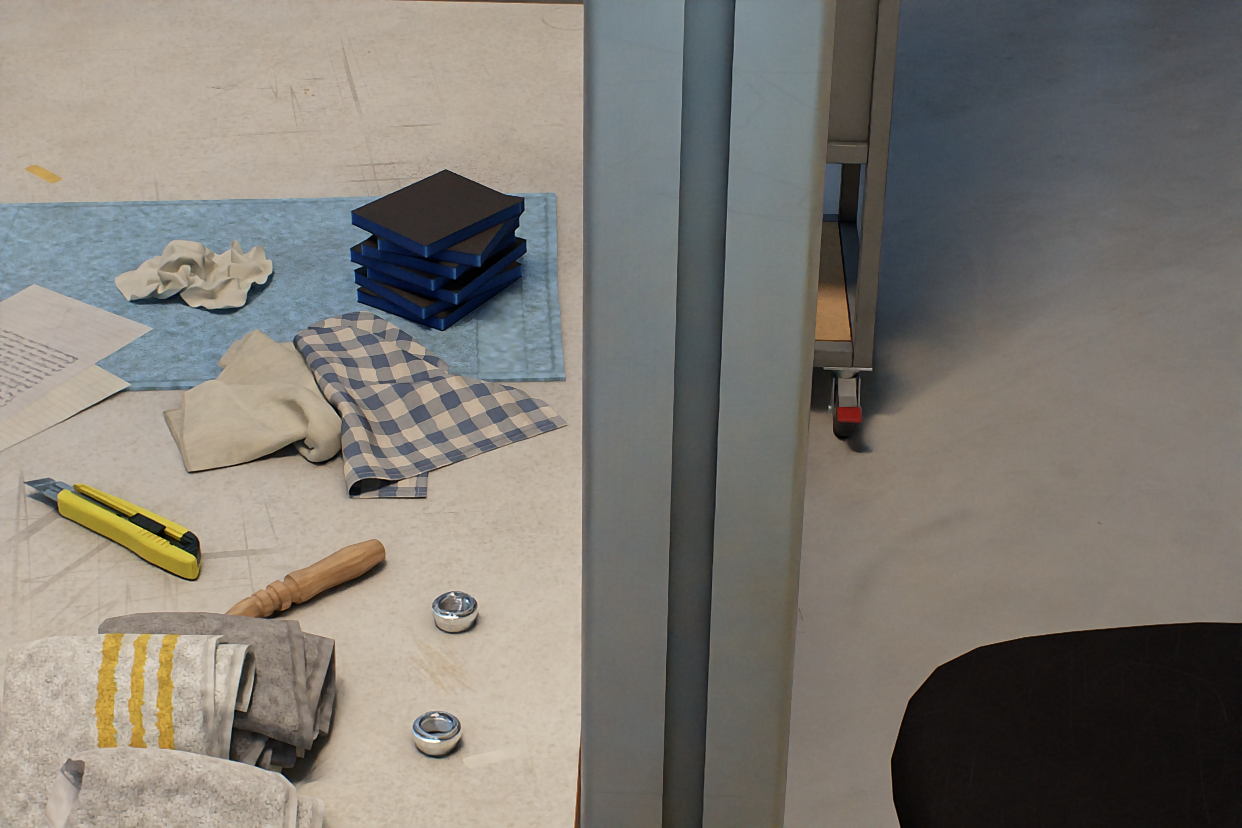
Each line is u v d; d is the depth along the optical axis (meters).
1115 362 3.570
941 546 3.147
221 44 2.654
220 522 1.839
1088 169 4.147
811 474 3.294
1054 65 4.541
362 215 2.091
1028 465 3.320
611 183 0.575
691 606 0.663
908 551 3.136
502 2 3.065
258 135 2.448
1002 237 3.920
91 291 2.148
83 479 1.889
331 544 1.815
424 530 1.833
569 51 2.648
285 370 2.017
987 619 3.008
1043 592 3.060
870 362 3.322
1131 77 4.496
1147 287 3.776
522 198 2.151
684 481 0.641
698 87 0.579
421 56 2.631
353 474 1.871
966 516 3.209
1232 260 3.859
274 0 2.769
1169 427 3.412
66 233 2.246
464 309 2.112
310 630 1.721
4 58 2.613
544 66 2.611
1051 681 1.911
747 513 0.625
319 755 1.601
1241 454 3.352
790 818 2.680
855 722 2.828
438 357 2.035
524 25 2.712
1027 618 3.011
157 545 1.778
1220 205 4.031
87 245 2.226
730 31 0.571
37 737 1.516
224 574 1.780
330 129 2.463
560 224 2.282
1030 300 3.734
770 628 0.645
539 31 2.697
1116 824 1.769
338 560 1.757
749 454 0.615
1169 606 3.037
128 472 1.898
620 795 0.678
